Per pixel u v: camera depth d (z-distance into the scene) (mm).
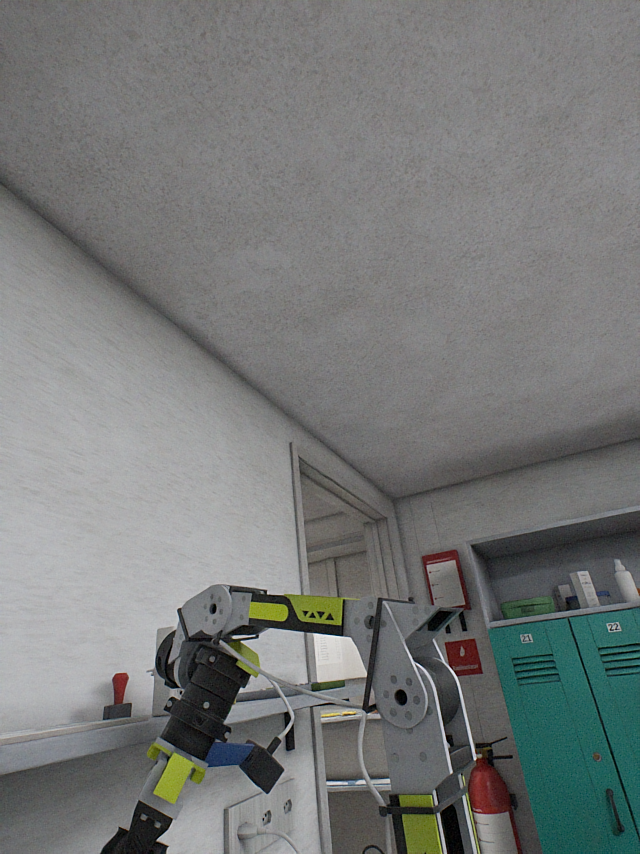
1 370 760
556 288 1276
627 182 1005
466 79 794
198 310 1208
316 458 1854
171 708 514
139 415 1019
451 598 2329
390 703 394
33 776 630
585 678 1666
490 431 2037
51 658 697
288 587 1371
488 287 1245
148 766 789
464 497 2544
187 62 731
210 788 894
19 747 446
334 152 881
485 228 1073
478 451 2219
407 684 391
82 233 976
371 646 417
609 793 1509
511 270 1199
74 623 746
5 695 628
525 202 1022
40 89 742
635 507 1816
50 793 643
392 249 1098
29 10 657
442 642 2316
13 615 667
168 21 684
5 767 431
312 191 946
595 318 1411
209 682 521
